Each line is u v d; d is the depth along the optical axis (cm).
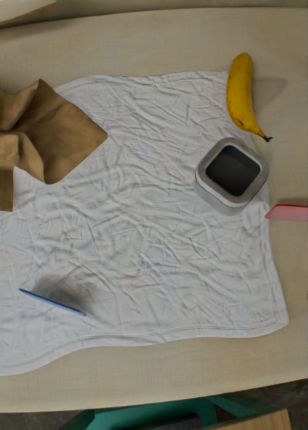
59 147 60.1
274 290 54.7
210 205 58.5
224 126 62.5
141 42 67.7
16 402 49.7
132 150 61.0
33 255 55.9
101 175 59.6
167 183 59.4
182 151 61.1
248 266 55.7
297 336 52.8
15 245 56.3
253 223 57.6
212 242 56.8
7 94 59.9
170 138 61.7
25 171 59.9
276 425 51.1
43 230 57.1
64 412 129.0
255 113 63.5
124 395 50.4
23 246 56.3
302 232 57.4
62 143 60.4
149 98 64.0
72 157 59.7
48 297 54.1
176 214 58.0
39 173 56.4
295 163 60.8
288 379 51.5
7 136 50.3
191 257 56.1
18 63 66.3
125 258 56.0
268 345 52.5
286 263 56.0
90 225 57.4
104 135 60.8
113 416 115.4
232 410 74.2
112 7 71.0
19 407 49.7
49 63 66.2
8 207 55.9
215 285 54.9
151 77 65.2
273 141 61.9
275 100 64.3
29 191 58.8
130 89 64.5
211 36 68.4
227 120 62.9
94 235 56.9
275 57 67.2
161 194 58.9
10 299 53.9
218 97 64.2
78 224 57.4
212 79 65.3
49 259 55.8
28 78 65.2
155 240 56.8
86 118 61.8
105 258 55.9
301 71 66.4
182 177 59.7
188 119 62.8
